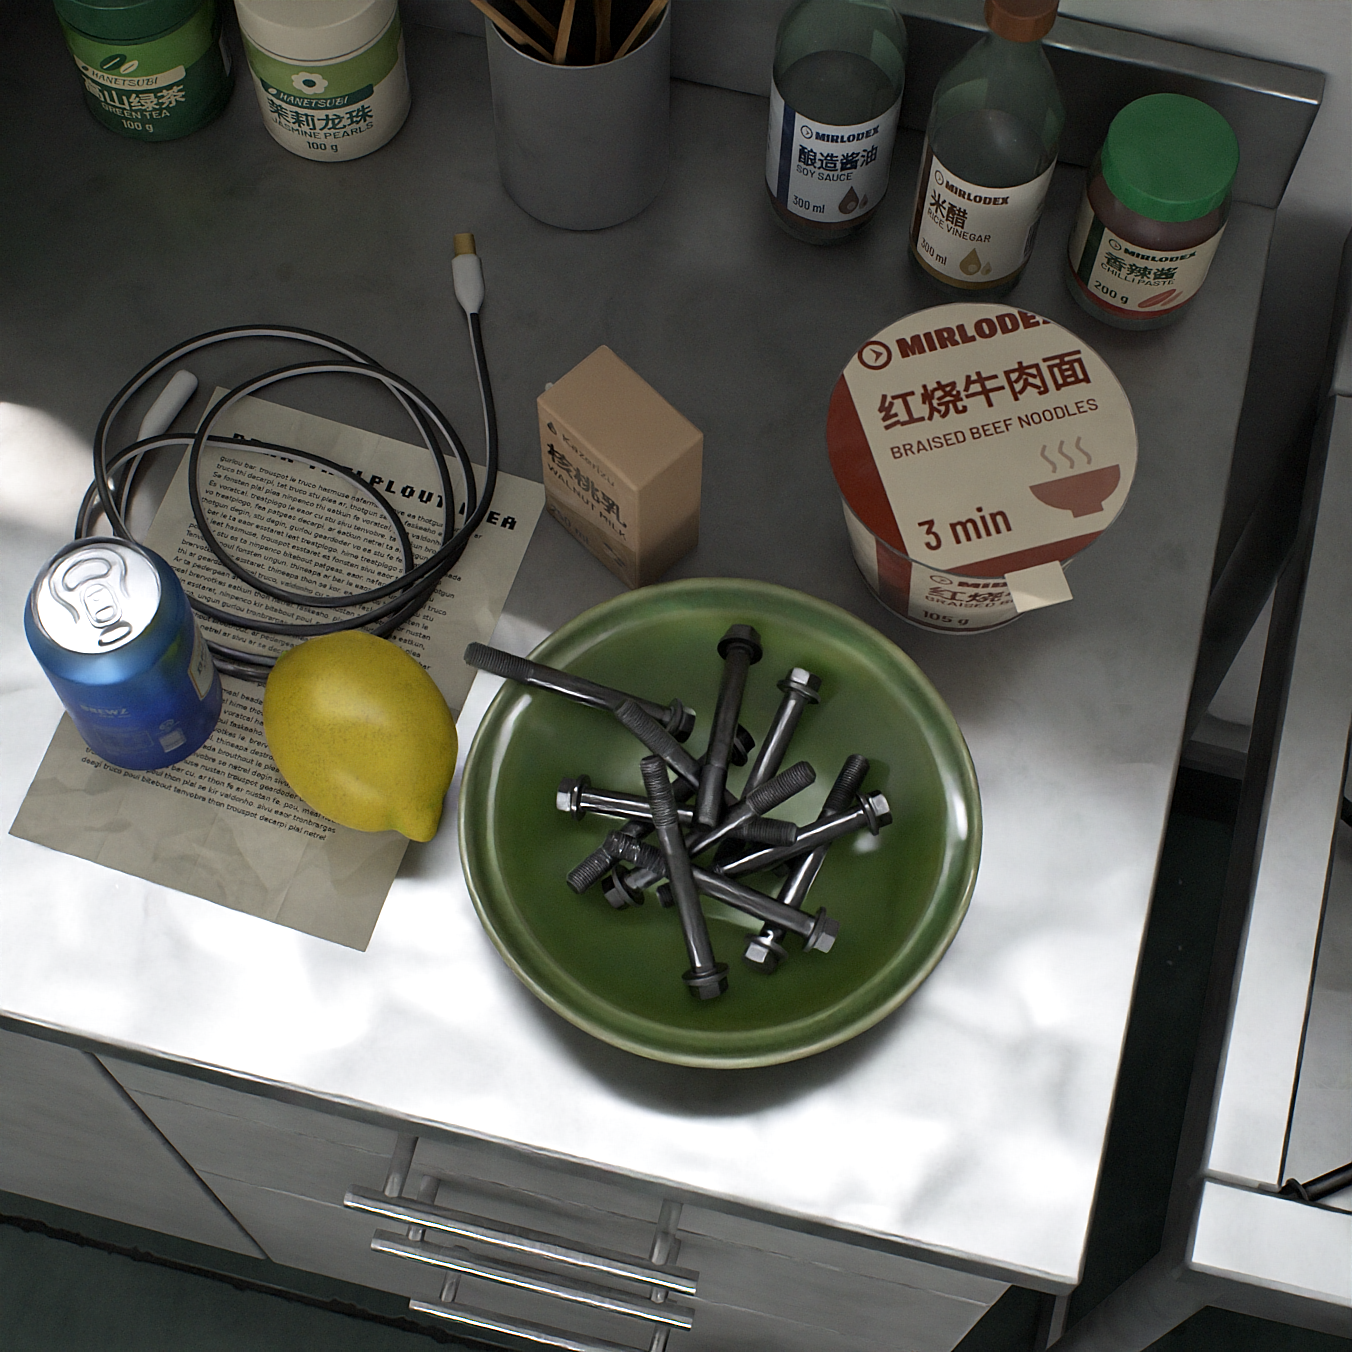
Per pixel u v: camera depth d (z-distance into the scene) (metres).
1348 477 1.136
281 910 1.042
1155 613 1.107
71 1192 1.656
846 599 1.106
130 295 1.160
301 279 1.166
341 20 1.097
